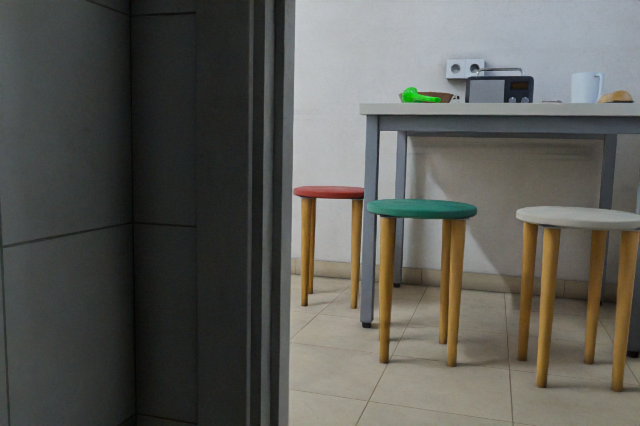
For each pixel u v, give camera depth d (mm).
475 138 2452
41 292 571
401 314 2106
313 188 2181
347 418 1276
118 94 670
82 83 611
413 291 2459
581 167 2343
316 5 2593
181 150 681
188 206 686
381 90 2547
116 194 677
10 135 524
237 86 639
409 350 1724
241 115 642
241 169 648
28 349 559
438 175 2513
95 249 646
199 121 657
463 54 2431
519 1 2346
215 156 656
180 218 691
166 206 695
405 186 2494
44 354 579
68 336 612
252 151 655
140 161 699
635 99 2260
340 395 1395
